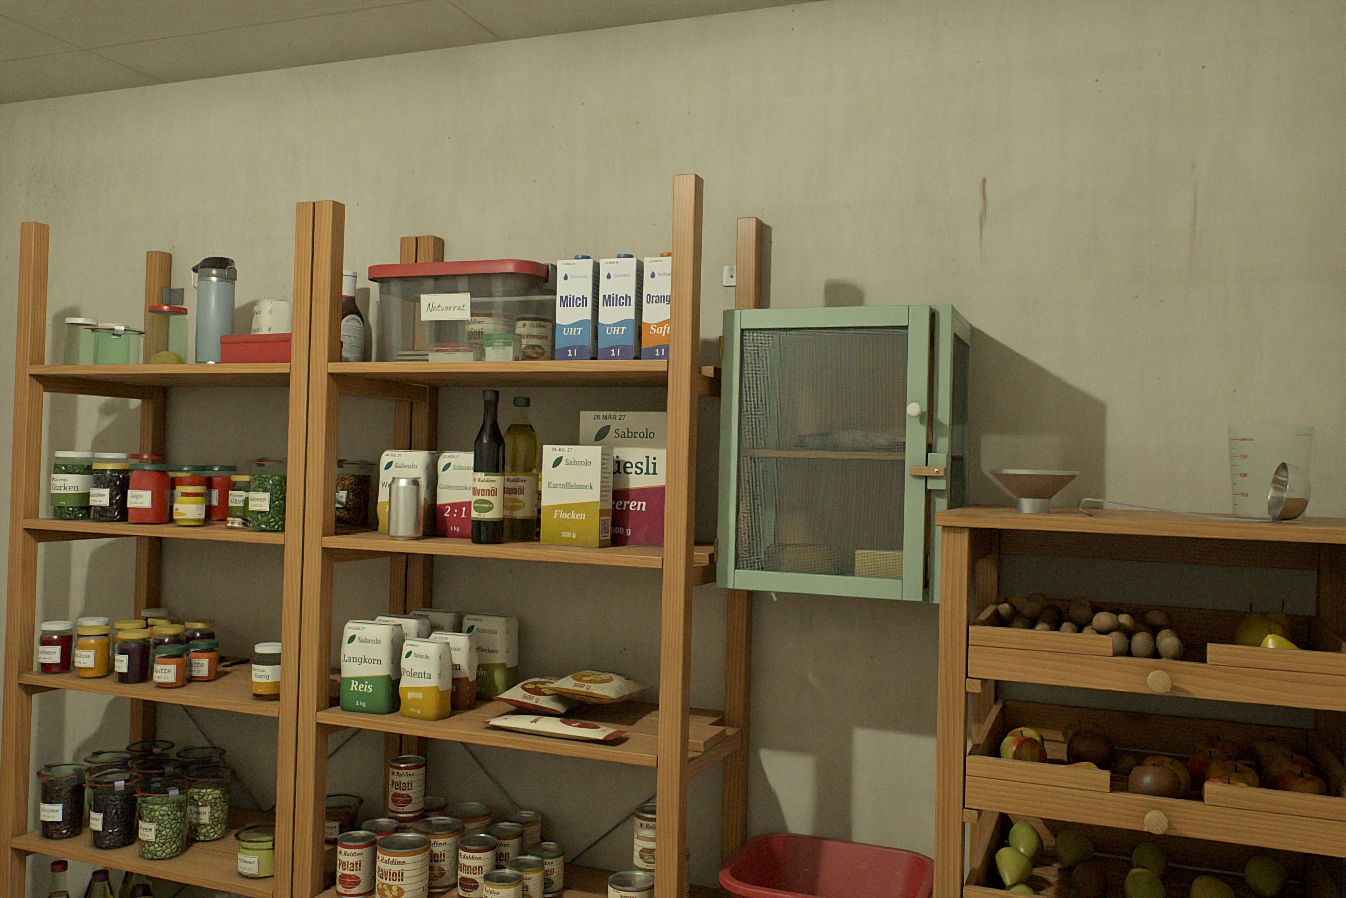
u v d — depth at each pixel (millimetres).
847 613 2242
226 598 2808
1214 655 1550
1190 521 1589
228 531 2304
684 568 1942
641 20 2421
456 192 2597
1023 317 2135
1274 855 1916
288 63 2748
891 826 2200
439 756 2574
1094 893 1769
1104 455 2077
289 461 2252
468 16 2425
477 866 2206
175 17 2475
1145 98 2068
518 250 2534
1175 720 1977
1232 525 1536
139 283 2939
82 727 2970
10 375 3100
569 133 2495
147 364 2394
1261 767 1830
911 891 2092
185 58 2733
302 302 2251
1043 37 2136
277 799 2241
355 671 2217
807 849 2184
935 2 2211
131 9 2437
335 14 2434
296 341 2253
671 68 2411
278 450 2762
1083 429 2091
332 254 2234
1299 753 1906
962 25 2191
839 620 2248
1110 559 2044
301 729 2224
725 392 2018
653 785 2382
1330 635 1709
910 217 2218
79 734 2973
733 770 2269
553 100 2512
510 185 2546
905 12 2232
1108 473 2074
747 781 2295
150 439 2848
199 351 2544
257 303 2649
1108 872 1925
